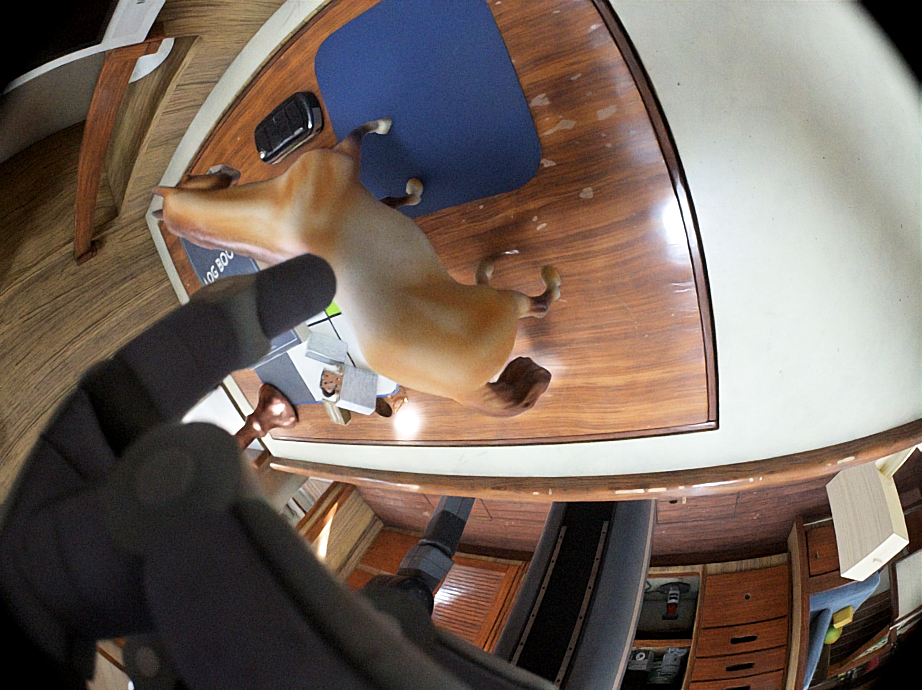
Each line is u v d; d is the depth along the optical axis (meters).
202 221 0.119
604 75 0.153
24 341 0.229
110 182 0.338
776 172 0.136
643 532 0.585
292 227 0.131
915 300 0.101
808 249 0.146
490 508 1.856
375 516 2.481
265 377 0.458
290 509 3.096
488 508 1.863
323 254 0.136
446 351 0.140
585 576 0.552
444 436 0.362
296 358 0.399
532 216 0.218
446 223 0.244
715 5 0.095
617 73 0.150
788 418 0.201
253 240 0.128
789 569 0.991
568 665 0.406
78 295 0.323
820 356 0.169
